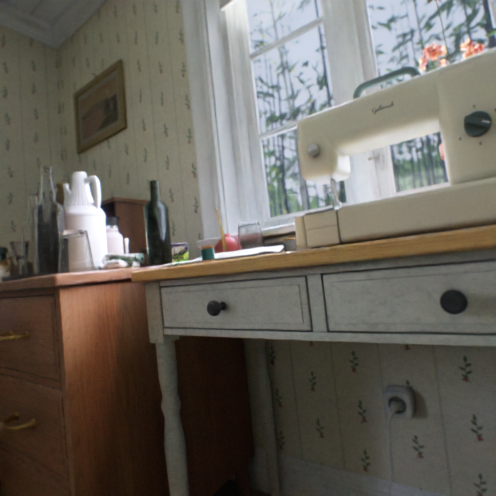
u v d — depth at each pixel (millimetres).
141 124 1450
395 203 536
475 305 401
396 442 860
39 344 705
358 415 917
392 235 543
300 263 512
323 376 975
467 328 407
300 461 1011
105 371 713
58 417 660
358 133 611
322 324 517
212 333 645
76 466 640
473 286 402
